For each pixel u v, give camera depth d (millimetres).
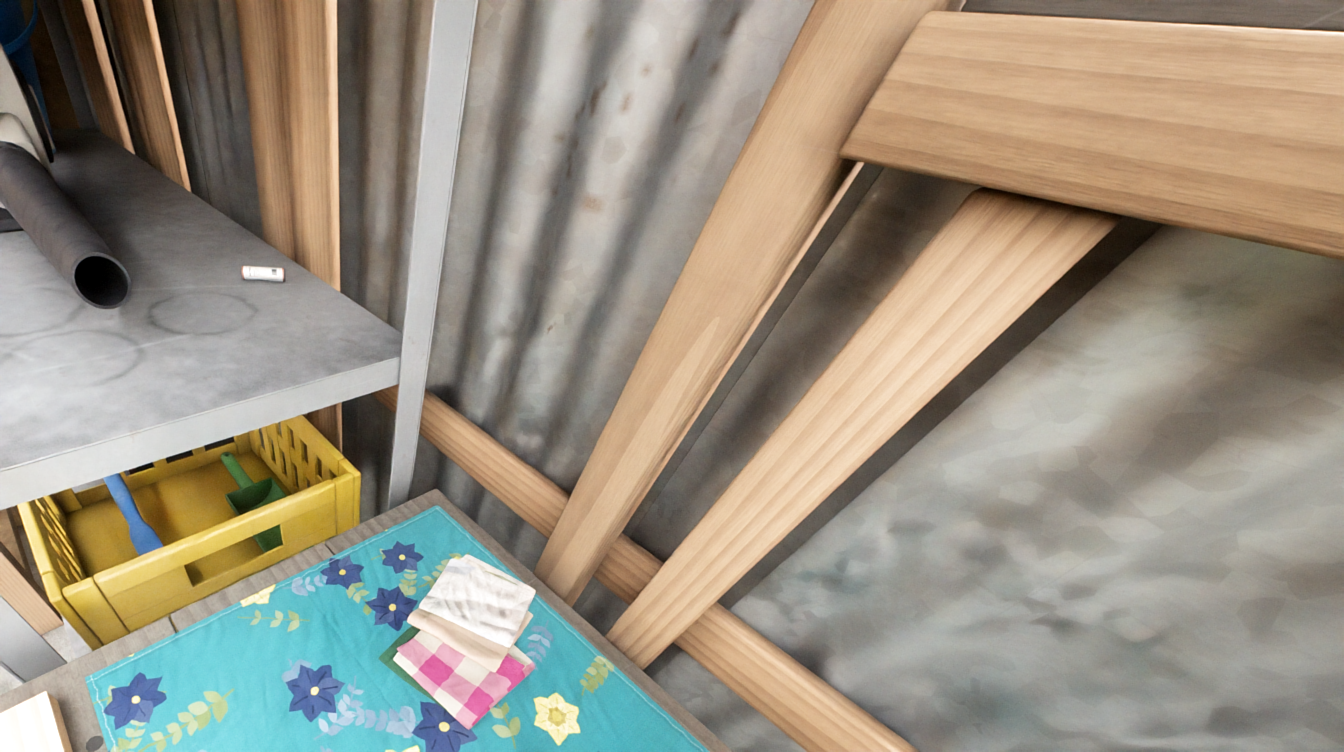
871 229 270
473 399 574
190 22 737
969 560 289
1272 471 200
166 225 646
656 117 326
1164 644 243
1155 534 229
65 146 905
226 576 571
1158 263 200
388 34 465
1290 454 195
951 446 269
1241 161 143
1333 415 184
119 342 419
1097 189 163
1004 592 277
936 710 337
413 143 484
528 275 457
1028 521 264
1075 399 235
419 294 413
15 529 1303
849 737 361
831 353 296
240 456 912
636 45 309
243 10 505
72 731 343
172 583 522
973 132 177
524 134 390
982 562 283
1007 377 245
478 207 468
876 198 264
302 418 672
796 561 360
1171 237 196
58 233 370
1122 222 208
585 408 451
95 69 1033
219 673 383
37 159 519
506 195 424
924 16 176
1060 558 254
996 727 307
